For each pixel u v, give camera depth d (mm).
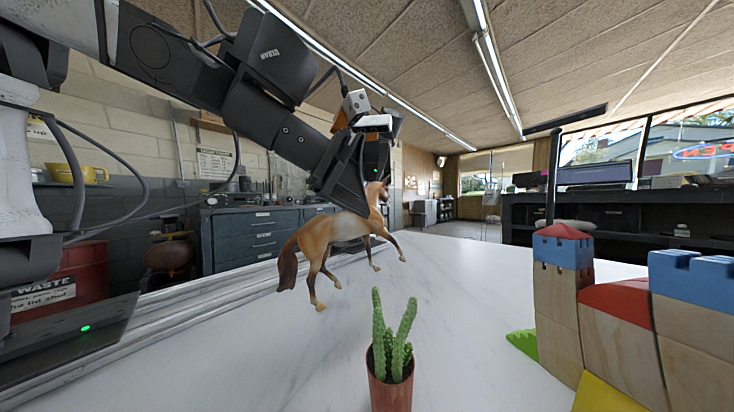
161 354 292
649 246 2537
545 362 248
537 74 2585
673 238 2071
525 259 626
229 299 371
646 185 2394
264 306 377
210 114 2011
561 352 233
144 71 194
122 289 1880
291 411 202
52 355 277
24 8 212
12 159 271
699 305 168
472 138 5092
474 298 390
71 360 267
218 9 1701
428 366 241
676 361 178
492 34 1879
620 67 2719
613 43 2291
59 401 259
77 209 296
